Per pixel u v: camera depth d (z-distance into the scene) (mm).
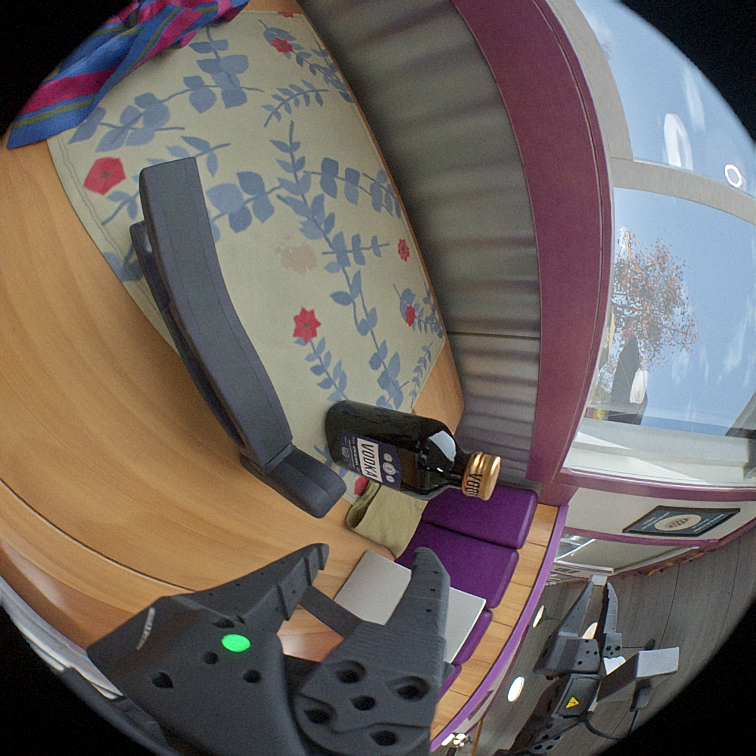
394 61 158
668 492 373
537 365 399
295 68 131
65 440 71
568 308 282
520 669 2761
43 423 60
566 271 250
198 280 87
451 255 339
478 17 75
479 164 224
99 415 90
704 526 343
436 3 77
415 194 284
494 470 156
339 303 227
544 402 424
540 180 193
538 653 2431
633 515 559
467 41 112
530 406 479
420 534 762
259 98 121
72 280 69
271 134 141
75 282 71
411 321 326
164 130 82
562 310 289
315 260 200
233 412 102
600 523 713
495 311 360
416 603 56
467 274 338
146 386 113
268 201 157
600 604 1458
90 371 85
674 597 459
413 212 315
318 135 174
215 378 95
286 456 135
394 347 302
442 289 388
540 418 460
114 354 96
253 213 150
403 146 239
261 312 169
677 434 403
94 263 78
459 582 587
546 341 336
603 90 104
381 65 166
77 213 60
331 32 131
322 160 185
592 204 178
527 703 1316
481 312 374
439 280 369
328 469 130
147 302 108
